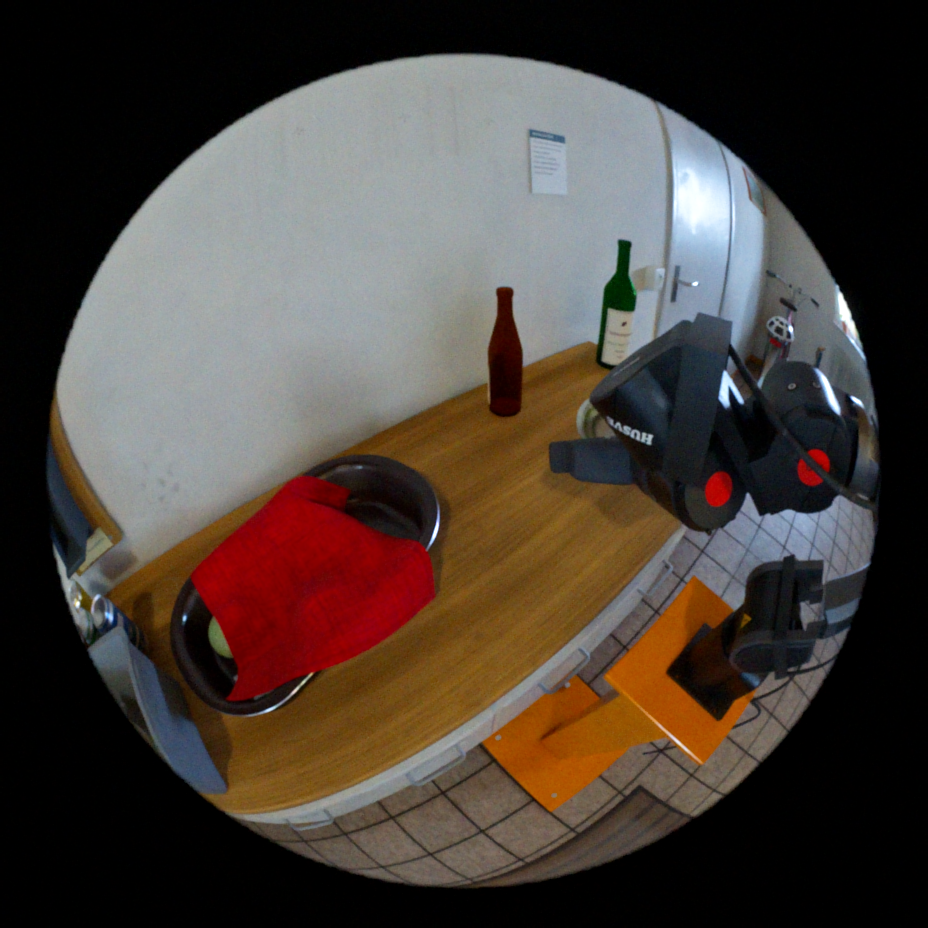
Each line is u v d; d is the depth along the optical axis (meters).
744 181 1.043
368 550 0.403
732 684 0.238
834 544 1.235
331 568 0.405
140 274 0.257
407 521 0.504
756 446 0.144
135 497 0.401
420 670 0.359
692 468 0.163
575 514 0.501
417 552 0.387
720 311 1.505
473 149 0.430
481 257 0.579
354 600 0.348
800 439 0.111
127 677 0.245
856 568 1.031
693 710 0.263
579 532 0.479
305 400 0.536
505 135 0.434
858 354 1.389
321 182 0.350
